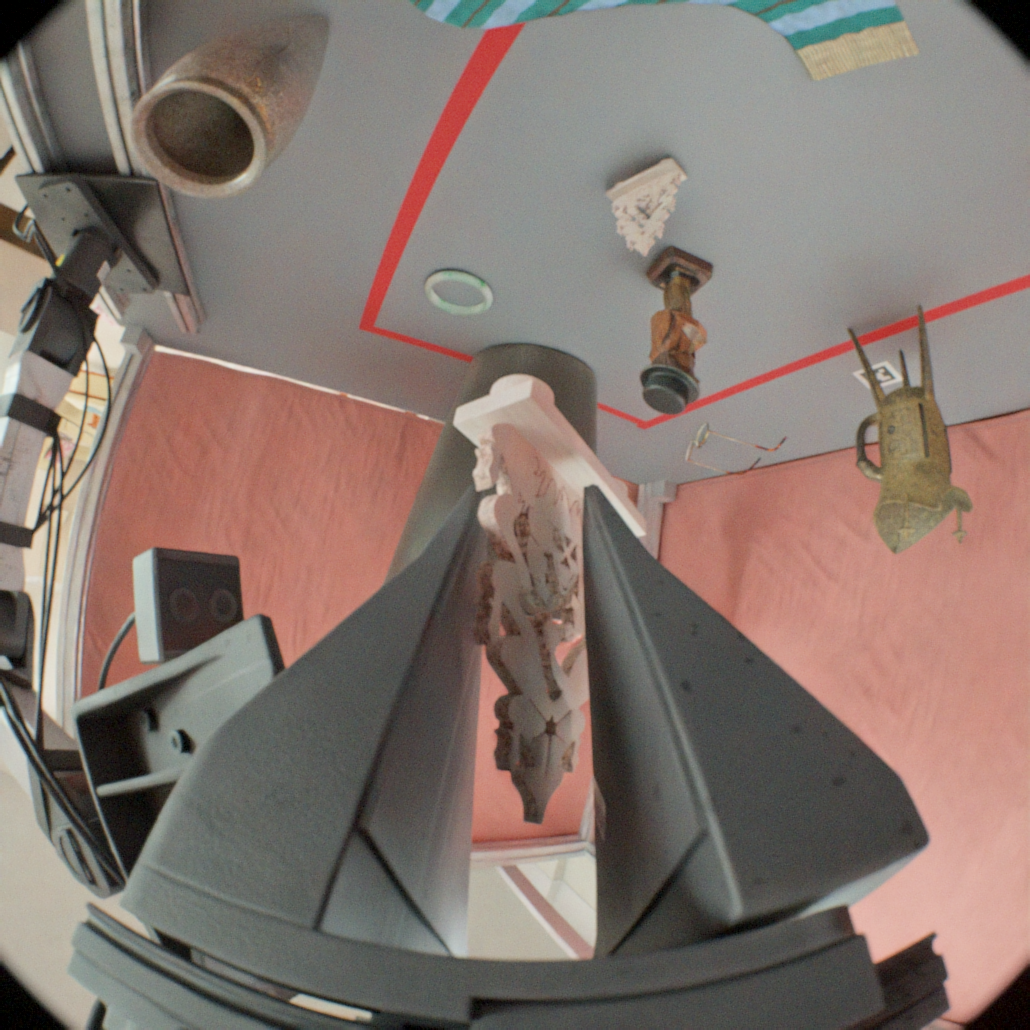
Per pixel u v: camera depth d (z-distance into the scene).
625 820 0.052
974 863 0.227
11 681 0.189
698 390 0.308
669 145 0.226
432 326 0.512
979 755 0.293
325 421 0.747
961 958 0.154
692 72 0.166
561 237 0.339
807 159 0.198
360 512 0.756
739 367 0.471
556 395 0.507
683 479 0.900
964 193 0.151
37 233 0.200
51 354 0.247
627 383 0.569
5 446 0.211
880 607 0.494
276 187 0.295
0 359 1.118
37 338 0.220
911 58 0.089
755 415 0.570
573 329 0.474
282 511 0.705
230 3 0.113
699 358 0.475
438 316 0.489
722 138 0.208
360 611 0.056
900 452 0.279
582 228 0.324
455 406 0.534
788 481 0.691
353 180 0.292
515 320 0.476
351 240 0.369
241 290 0.455
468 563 0.073
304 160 0.267
